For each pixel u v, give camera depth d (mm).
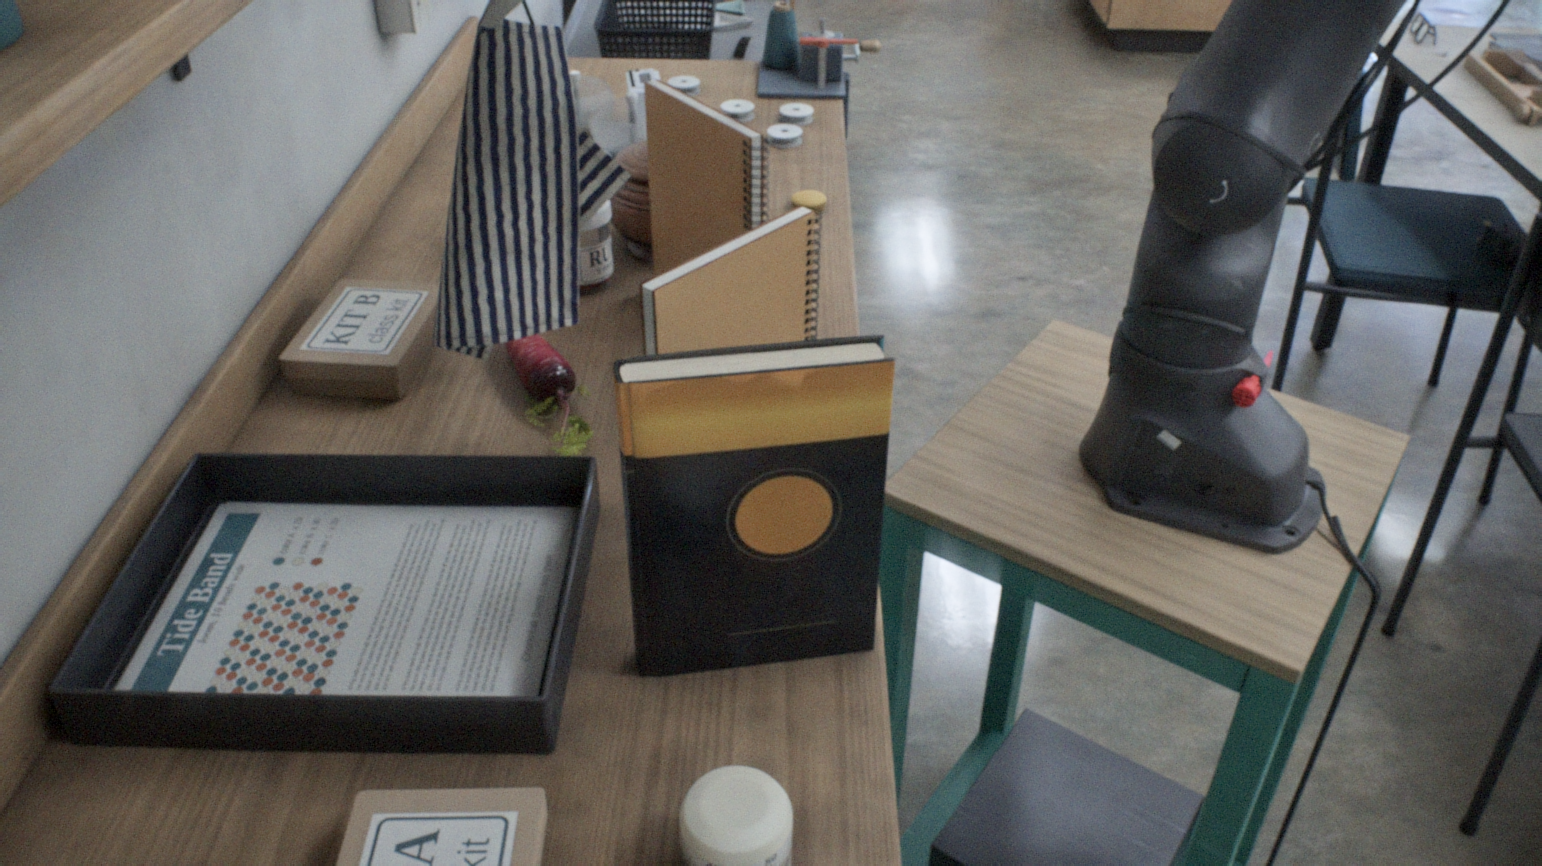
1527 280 1661
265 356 1085
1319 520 1093
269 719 742
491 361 1134
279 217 1147
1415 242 2275
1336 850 1729
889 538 1149
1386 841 1741
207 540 907
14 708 725
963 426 1211
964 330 2908
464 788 739
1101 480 1130
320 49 1237
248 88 1073
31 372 765
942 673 2004
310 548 901
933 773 1838
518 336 978
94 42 493
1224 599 1011
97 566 818
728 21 2333
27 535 763
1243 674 982
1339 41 861
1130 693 1974
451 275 951
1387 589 2180
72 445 813
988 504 1110
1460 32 2462
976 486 1132
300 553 896
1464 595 2167
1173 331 1030
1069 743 1571
